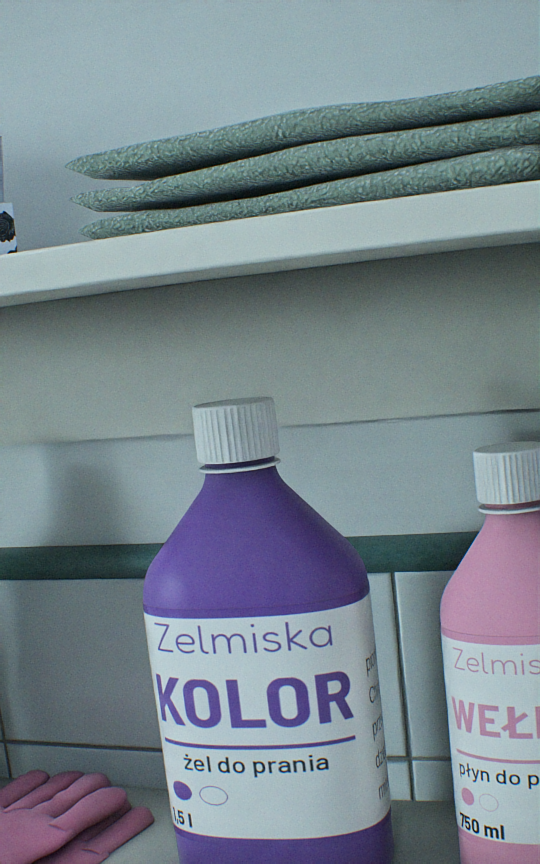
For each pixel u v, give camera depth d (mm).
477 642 629
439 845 712
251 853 670
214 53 782
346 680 655
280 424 788
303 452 794
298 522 663
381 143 538
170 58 794
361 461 781
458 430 755
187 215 592
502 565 626
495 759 631
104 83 814
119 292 819
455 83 728
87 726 873
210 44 783
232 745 665
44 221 844
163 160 594
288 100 768
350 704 657
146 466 838
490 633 623
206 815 677
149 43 798
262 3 766
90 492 856
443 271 737
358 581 663
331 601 650
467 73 725
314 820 659
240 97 780
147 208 639
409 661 777
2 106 845
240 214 578
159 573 677
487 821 639
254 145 573
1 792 816
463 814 655
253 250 544
